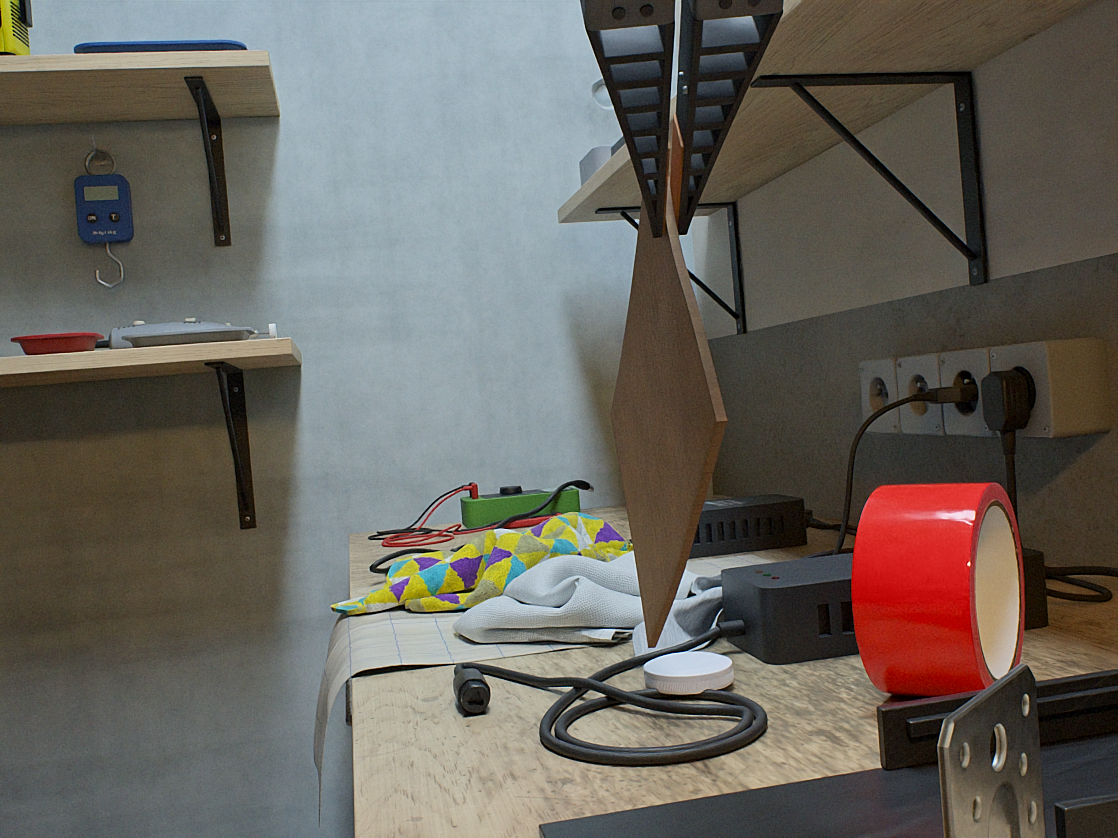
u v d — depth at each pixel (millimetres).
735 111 394
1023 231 911
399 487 1656
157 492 1584
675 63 1744
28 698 1549
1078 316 852
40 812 1552
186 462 1593
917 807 410
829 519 1303
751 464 1579
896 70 937
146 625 1582
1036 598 689
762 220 1460
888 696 573
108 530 1571
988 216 957
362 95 1643
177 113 1555
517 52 1691
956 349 1026
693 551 1093
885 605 526
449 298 1671
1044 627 691
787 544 1113
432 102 1665
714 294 1550
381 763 533
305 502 1627
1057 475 894
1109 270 813
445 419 1670
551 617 748
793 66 900
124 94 1447
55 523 1556
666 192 427
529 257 1696
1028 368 838
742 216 1529
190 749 1594
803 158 1281
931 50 886
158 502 1585
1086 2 796
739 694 600
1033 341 910
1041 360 821
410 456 1659
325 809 1634
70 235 1559
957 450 1039
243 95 1497
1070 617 711
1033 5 793
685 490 454
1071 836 335
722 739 512
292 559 1624
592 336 1717
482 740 556
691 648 687
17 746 1546
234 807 1607
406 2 1656
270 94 1503
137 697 1579
